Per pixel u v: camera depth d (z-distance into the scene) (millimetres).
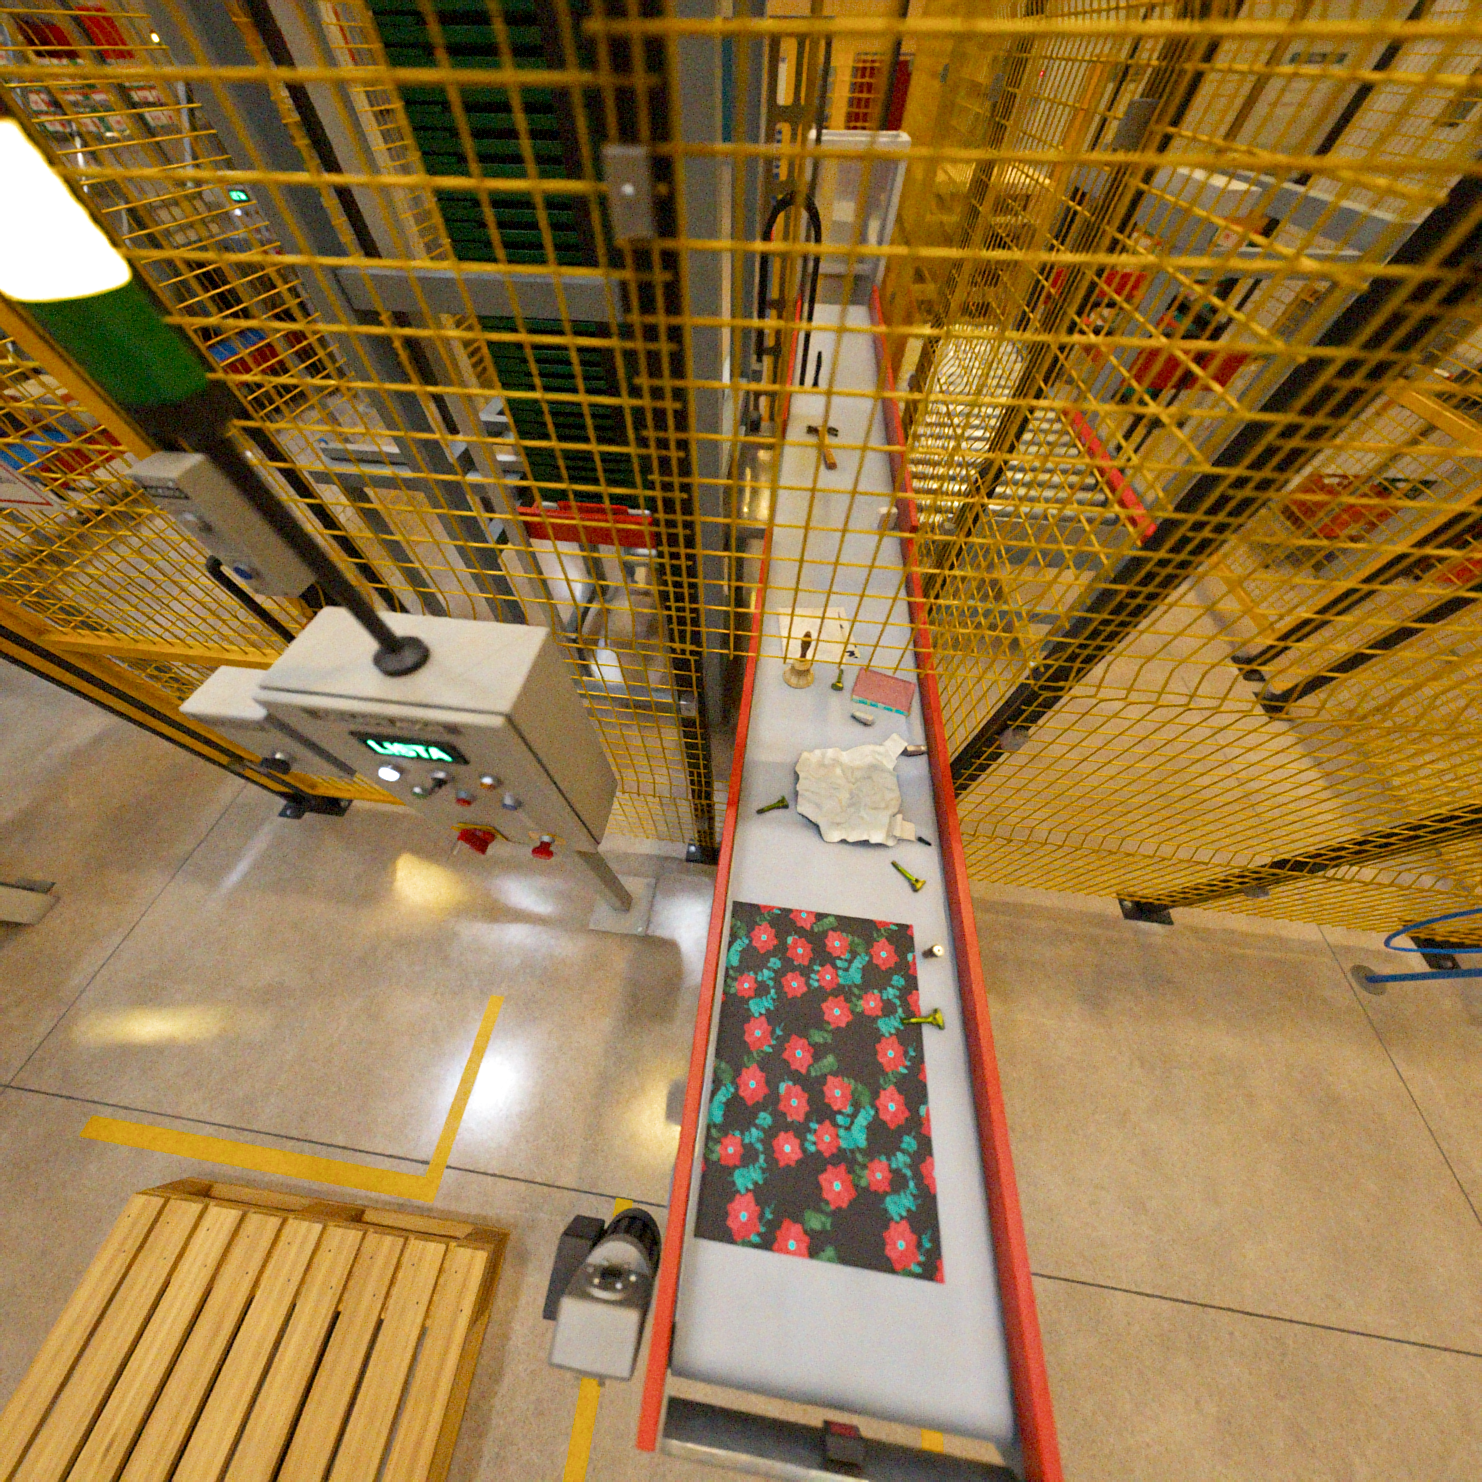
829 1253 611
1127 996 1587
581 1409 1103
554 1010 1558
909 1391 549
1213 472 476
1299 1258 1246
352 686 531
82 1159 1346
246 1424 1078
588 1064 1476
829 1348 567
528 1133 1382
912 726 1085
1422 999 1586
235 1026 1529
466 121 870
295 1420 1093
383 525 2045
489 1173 1333
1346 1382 1130
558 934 1690
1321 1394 1120
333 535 1992
